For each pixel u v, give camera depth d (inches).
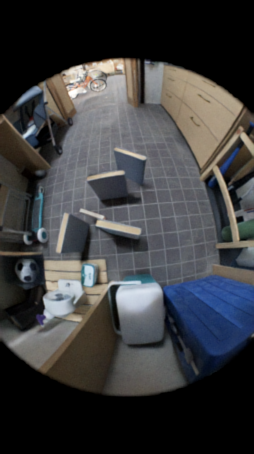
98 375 6.73
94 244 31.86
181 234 30.88
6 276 23.79
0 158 20.13
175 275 29.01
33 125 23.27
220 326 7.55
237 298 11.21
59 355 4.32
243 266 21.75
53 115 35.08
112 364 12.06
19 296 26.76
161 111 42.50
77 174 36.55
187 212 31.91
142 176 29.64
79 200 34.57
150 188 33.81
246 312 6.94
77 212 33.90
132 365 11.73
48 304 17.85
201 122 21.60
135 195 33.67
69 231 22.92
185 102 22.78
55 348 13.80
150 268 29.88
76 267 29.43
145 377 8.11
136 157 23.34
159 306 16.65
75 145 39.84
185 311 13.79
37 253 30.21
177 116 32.73
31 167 34.11
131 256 30.71
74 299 22.43
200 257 29.32
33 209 33.00
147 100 42.88
